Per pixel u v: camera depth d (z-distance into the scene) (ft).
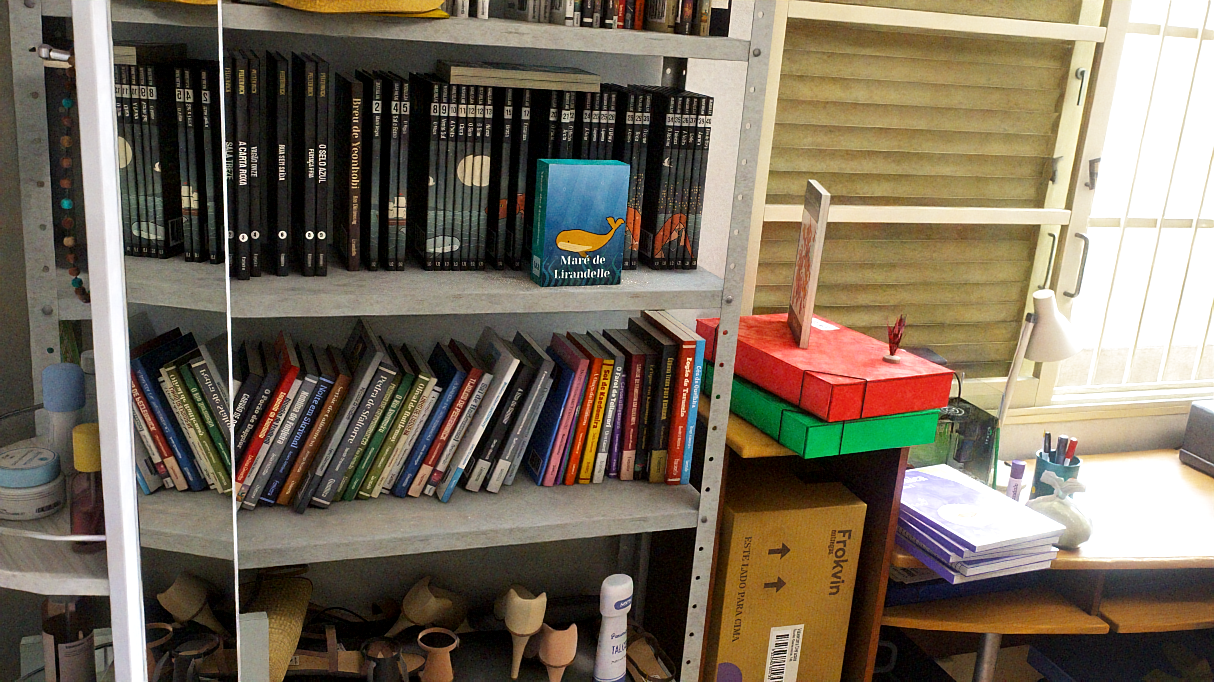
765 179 6.576
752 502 6.205
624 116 5.426
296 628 5.457
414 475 5.563
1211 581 7.133
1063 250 7.479
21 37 4.103
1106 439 8.066
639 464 5.981
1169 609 6.763
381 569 6.441
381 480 5.532
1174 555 6.485
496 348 5.705
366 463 5.460
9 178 5.233
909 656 7.333
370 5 4.356
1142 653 7.744
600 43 4.841
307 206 4.925
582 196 5.113
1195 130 15.301
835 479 6.603
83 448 3.107
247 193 4.774
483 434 5.725
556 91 5.245
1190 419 7.847
